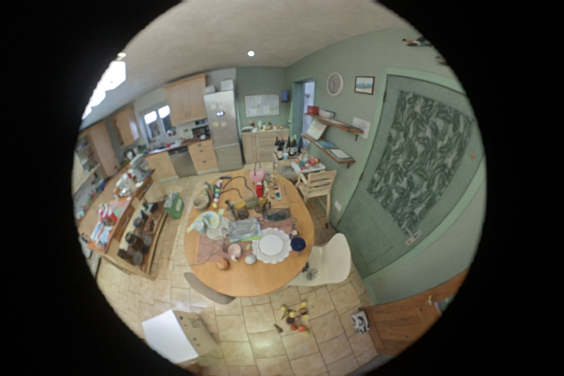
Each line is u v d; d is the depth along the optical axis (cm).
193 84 178.9
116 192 85.0
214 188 137.9
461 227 20.3
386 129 74.8
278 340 66.4
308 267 91.8
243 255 80.7
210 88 180.6
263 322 83.1
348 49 71.9
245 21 48.0
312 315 88.3
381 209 93.1
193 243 83.3
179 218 182.1
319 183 145.3
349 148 125.0
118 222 64.8
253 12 36.7
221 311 87.3
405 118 54.7
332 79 112.6
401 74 41.0
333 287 112.0
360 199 120.3
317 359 43.4
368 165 103.4
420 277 42.6
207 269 69.0
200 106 215.0
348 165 131.6
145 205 158.2
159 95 176.2
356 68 77.2
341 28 49.1
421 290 36.5
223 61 148.1
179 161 250.5
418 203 55.6
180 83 165.2
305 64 155.8
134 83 72.2
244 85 238.3
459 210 23.2
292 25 58.2
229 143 258.1
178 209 182.5
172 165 248.5
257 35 77.3
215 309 87.8
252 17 43.4
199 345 34.4
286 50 125.5
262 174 136.5
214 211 111.5
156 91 165.8
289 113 282.4
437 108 28.1
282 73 238.0
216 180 150.1
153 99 174.0
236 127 241.2
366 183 109.4
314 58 128.4
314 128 164.5
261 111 289.5
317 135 155.6
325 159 177.5
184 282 104.5
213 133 234.0
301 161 167.8
